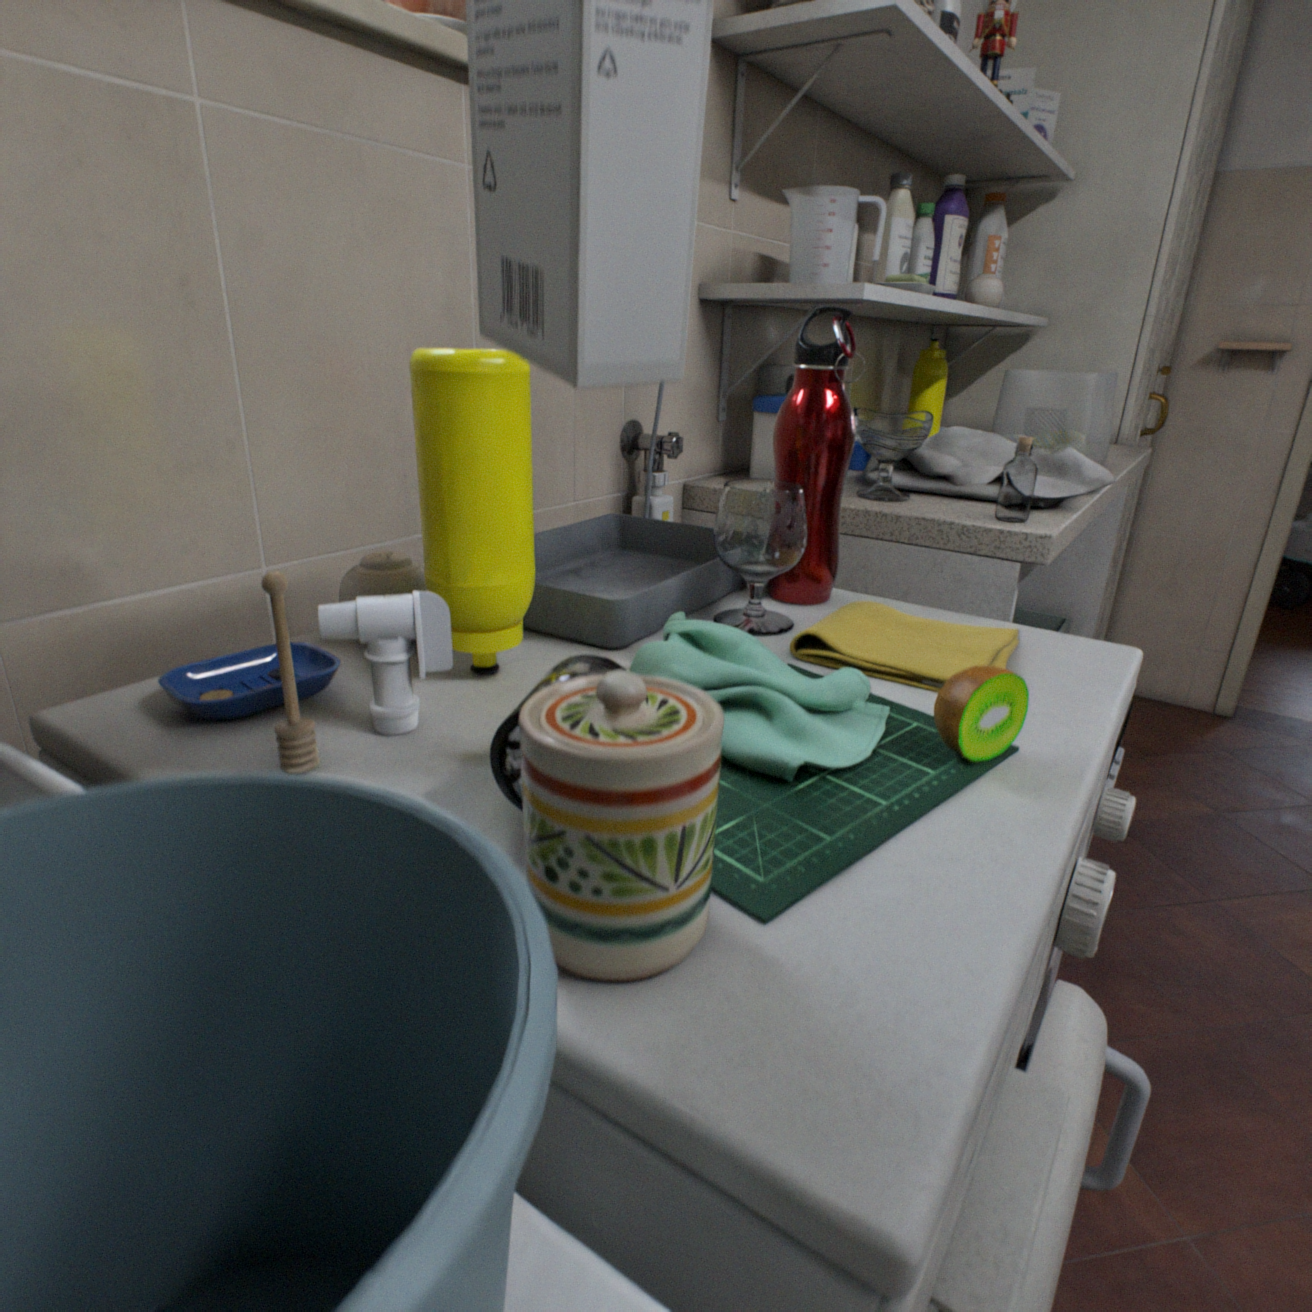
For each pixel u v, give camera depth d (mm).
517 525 531
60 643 583
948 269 1597
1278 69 2171
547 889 303
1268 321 2323
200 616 662
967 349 1953
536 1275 217
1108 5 1724
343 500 746
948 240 1578
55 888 171
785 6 974
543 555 818
